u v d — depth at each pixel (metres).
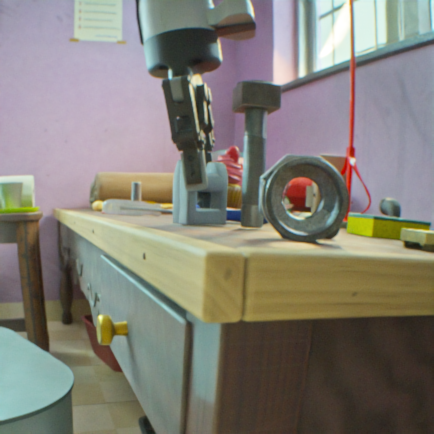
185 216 0.426
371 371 0.279
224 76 1.844
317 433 0.286
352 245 0.293
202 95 0.381
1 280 1.956
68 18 1.629
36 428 0.547
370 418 0.293
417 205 0.975
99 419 1.152
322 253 0.217
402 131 0.978
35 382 0.617
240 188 0.513
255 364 0.248
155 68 0.379
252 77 1.707
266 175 0.299
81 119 1.795
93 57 1.711
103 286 0.620
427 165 0.919
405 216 1.023
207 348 0.258
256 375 0.250
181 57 0.359
